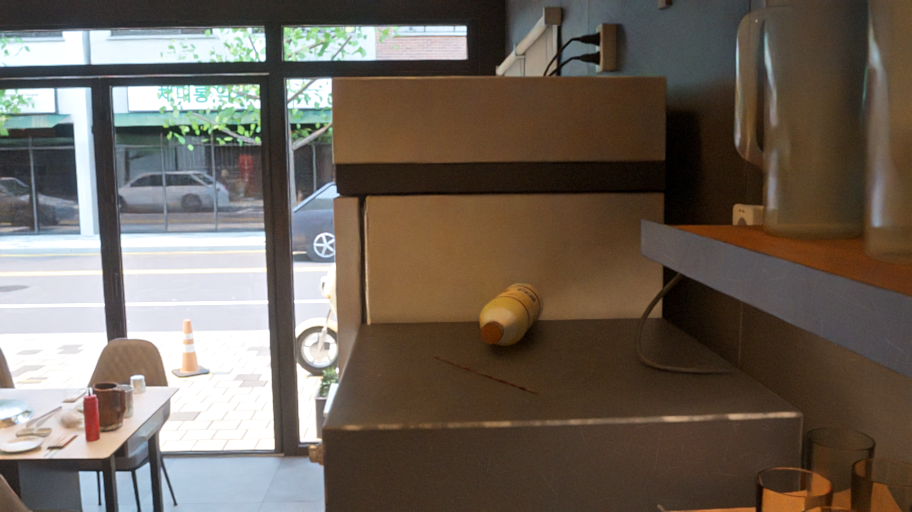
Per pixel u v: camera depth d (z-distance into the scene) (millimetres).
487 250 1390
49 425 3179
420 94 1351
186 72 4463
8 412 3228
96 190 4530
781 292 483
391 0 4470
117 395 3128
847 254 561
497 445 868
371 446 862
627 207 1392
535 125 1366
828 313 425
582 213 1389
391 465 865
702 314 1369
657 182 1388
